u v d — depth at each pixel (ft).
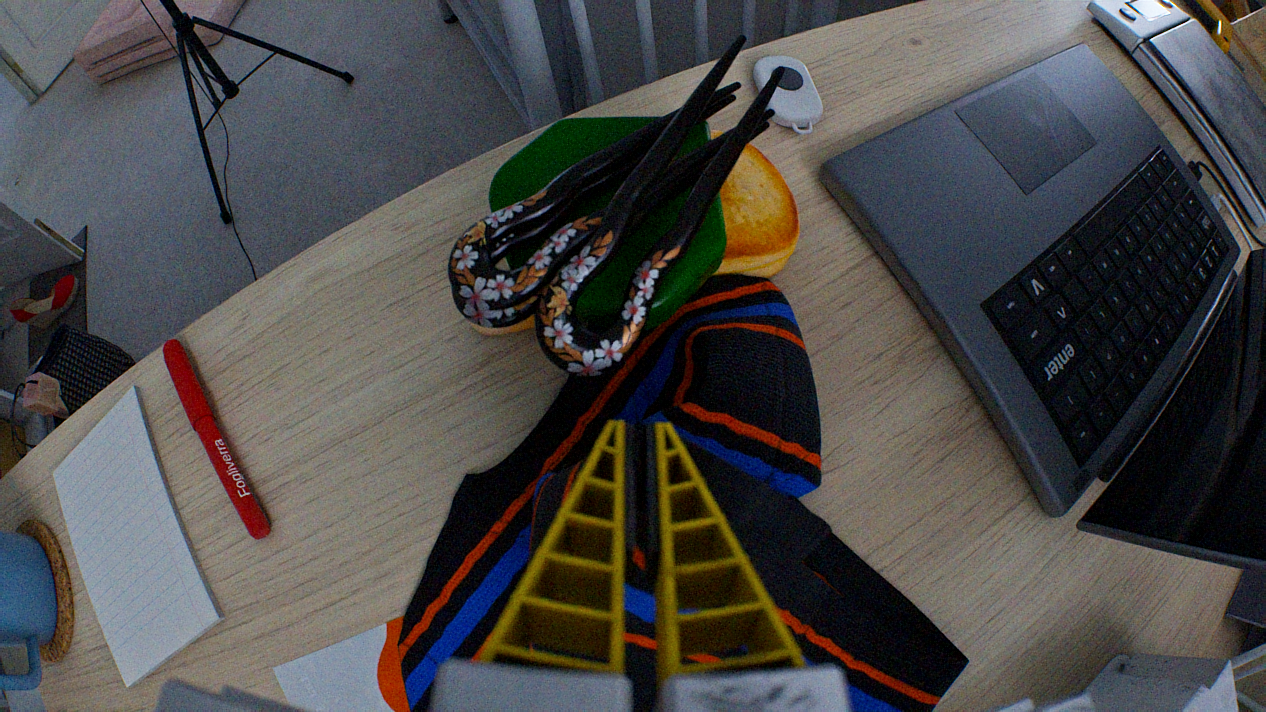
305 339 0.876
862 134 0.992
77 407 2.613
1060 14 1.178
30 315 3.281
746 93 1.025
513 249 0.713
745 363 0.717
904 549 0.747
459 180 0.970
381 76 4.274
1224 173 0.970
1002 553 0.733
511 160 0.781
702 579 0.296
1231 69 1.040
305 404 0.838
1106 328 0.793
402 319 0.884
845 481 0.785
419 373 0.853
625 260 0.721
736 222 0.818
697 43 1.854
